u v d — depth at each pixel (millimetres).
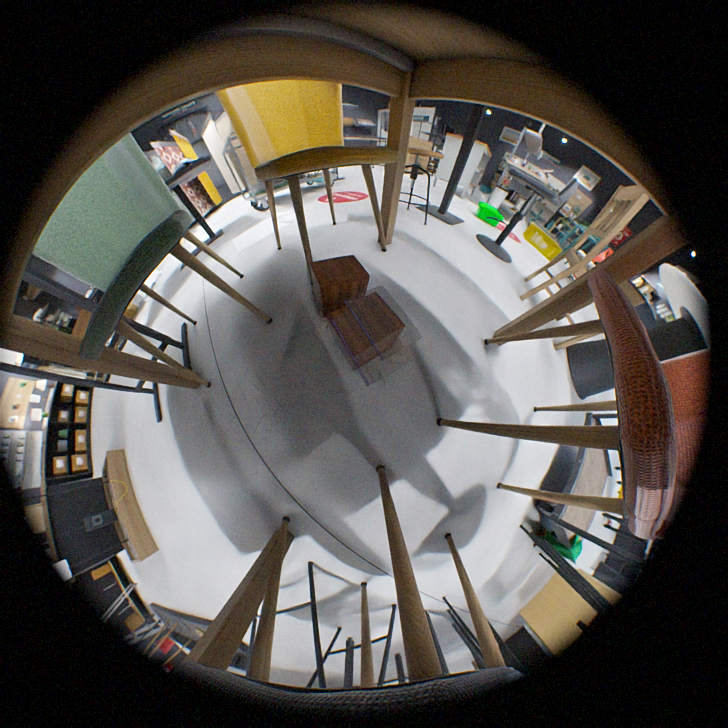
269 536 280
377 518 312
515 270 624
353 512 324
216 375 476
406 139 160
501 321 492
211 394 453
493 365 436
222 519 285
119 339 185
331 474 370
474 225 817
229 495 329
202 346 524
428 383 437
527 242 868
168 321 627
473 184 1098
